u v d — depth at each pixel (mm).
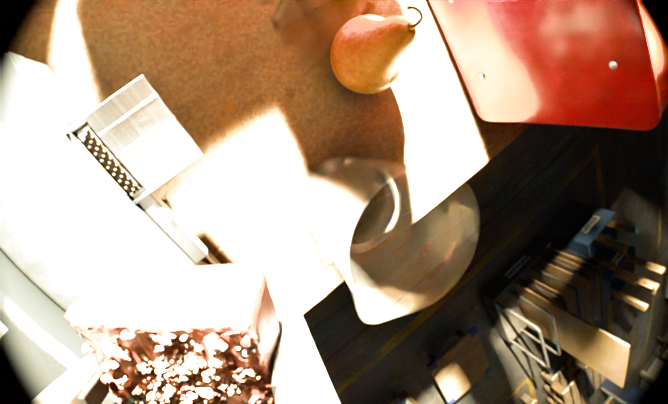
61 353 131
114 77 249
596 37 222
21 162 125
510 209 1798
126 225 185
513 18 272
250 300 78
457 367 1805
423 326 1767
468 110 400
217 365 76
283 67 301
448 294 1775
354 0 309
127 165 210
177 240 242
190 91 276
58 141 168
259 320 77
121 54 246
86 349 78
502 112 363
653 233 2888
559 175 1912
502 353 2191
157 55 258
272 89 303
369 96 343
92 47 236
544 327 1837
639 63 205
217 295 80
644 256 2922
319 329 1491
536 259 1870
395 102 357
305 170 337
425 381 1918
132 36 246
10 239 130
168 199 292
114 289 82
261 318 79
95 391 80
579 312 1686
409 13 335
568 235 1850
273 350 92
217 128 293
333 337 1536
